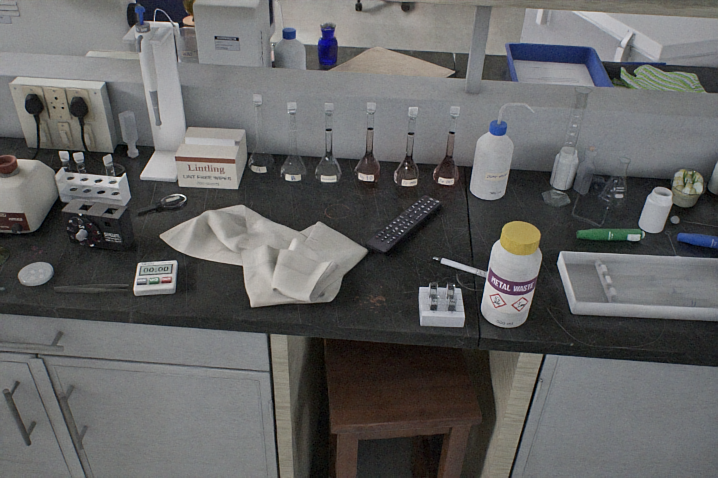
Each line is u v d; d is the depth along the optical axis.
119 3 1.643
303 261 1.238
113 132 1.566
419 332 1.148
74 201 1.283
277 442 1.451
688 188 1.432
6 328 1.267
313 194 1.462
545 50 2.029
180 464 1.493
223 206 1.418
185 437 1.431
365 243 1.334
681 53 2.235
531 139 1.514
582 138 1.503
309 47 2.086
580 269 1.284
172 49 1.414
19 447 1.499
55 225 1.351
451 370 1.452
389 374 1.439
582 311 1.186
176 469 1.506
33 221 1.306
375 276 1.257
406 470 1.920
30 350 1.299
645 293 1.235
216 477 1.513
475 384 1.708
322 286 1.189
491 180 1.430
